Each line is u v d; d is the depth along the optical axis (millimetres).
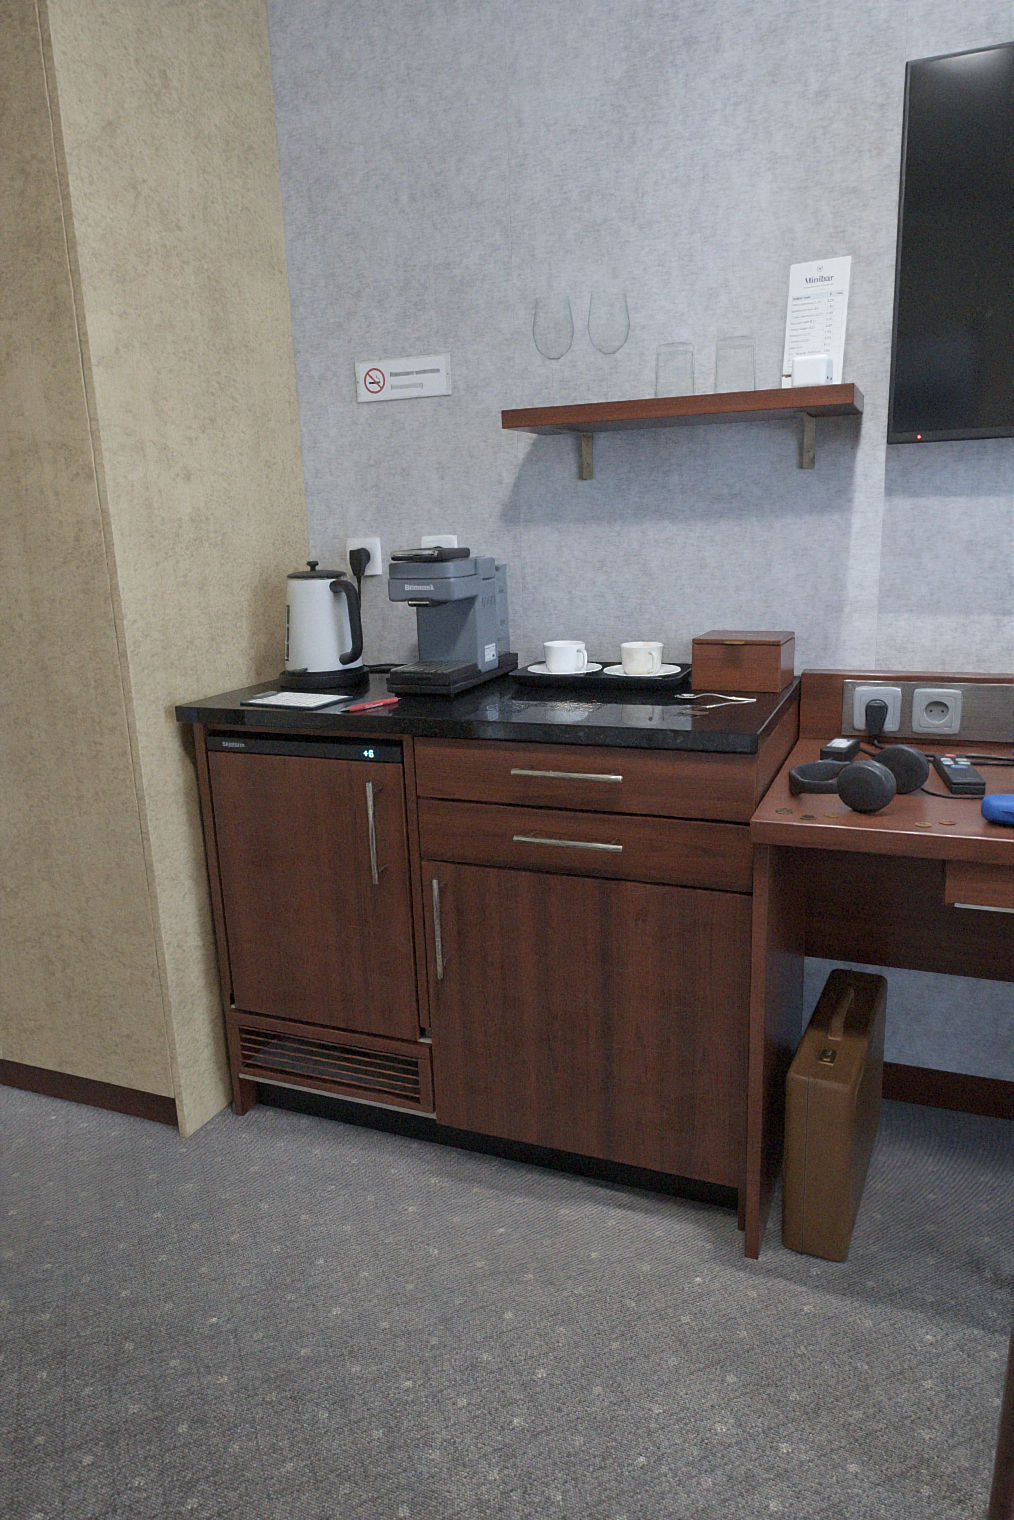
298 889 1875
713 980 1602
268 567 2156
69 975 2044
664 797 1562
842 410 1710
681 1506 1241
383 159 2025
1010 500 1746
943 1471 1273
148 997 1973
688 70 1782
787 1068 1872
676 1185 1793
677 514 1966
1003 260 1571
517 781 1652
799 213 1767
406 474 2163
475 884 1728
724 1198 1762
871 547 1848
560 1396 1401
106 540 1755
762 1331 1499
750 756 1497
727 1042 1617
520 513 2086
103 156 1678
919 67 1555
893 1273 1602
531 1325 1526
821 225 1759
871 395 1790
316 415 2211
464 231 1996
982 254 1580
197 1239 1735
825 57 1699
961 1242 1664
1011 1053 1961
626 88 1826
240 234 2009
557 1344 1489
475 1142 1940
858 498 1837
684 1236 1701
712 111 1782
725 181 1800
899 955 1966
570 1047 1731
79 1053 2087
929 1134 1950
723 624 1981
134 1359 1490
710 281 1847
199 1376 1456
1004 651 1804
